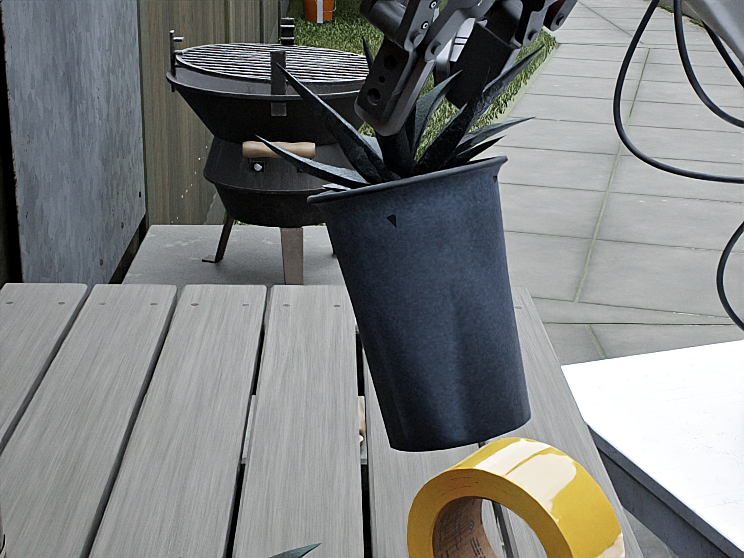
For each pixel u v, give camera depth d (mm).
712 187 4561
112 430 958
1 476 886
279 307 1219
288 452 929
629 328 3195
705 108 5964
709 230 4041
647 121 5651
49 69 1469
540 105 5953
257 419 981
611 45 7831
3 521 828
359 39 7723
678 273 3620
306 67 1882
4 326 1157
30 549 796
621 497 1120
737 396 1225
